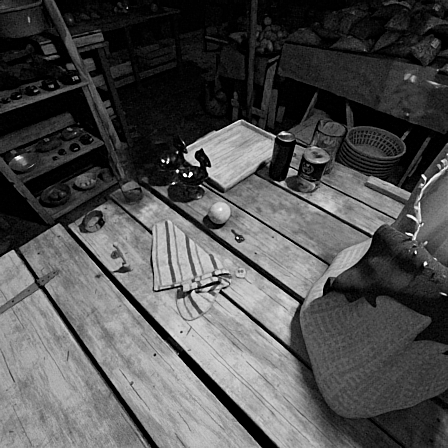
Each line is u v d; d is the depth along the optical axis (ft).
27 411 1.399
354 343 1.263
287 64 5.883
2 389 1.464
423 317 0.976
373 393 1.211
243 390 1.476
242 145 3.088
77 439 1.324
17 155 4.836
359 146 4.932
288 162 2.505
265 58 5.857
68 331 1.686
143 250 2.110
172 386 1.486
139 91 9.812
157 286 1.867
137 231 2.240
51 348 1.612
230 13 11.063
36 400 1.432
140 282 1.921
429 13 4.915
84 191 5.981
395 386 1.157
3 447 1.295
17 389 1.465
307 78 5.753
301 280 1.945
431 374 1.165
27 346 1.618
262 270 2.037
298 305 1.816
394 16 4.690
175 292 1.872
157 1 17.126
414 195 1.335
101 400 1.437
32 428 1.351
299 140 5.080
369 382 1.201
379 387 1.186
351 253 1.741
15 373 1.519
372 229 2.277
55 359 1.571
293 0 11.447
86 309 1.781
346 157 4.525
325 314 1.449
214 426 1.367
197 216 2.362
